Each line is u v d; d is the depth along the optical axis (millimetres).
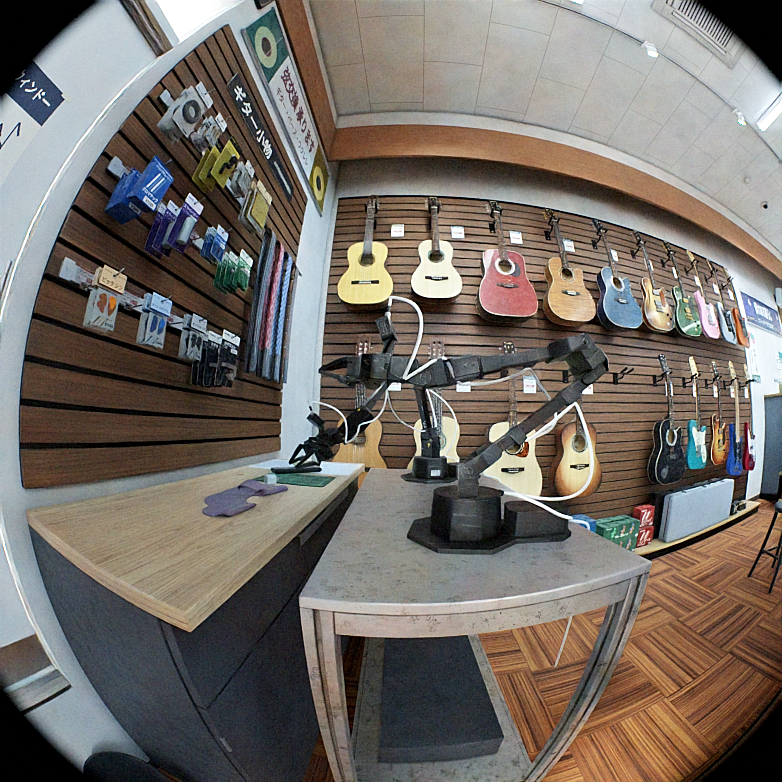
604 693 564
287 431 1614
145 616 196
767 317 1934
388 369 575
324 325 2106
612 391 1971
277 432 1433
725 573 926
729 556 1075
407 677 676
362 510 681
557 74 1250
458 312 2075
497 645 1062
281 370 1365
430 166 2246
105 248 398
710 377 1924
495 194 2192
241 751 188
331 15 891
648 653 676
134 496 497
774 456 1584
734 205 1624
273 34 648
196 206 536
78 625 193
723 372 1917
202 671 213
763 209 1281
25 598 140
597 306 1927
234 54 511
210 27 325
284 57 840
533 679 779
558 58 1082
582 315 1823
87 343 397
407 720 486
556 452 1950
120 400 504
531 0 594
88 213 319
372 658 867
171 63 311
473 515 472
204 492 654
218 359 735
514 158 1841
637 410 1945
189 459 763
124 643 191
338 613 291
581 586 291
